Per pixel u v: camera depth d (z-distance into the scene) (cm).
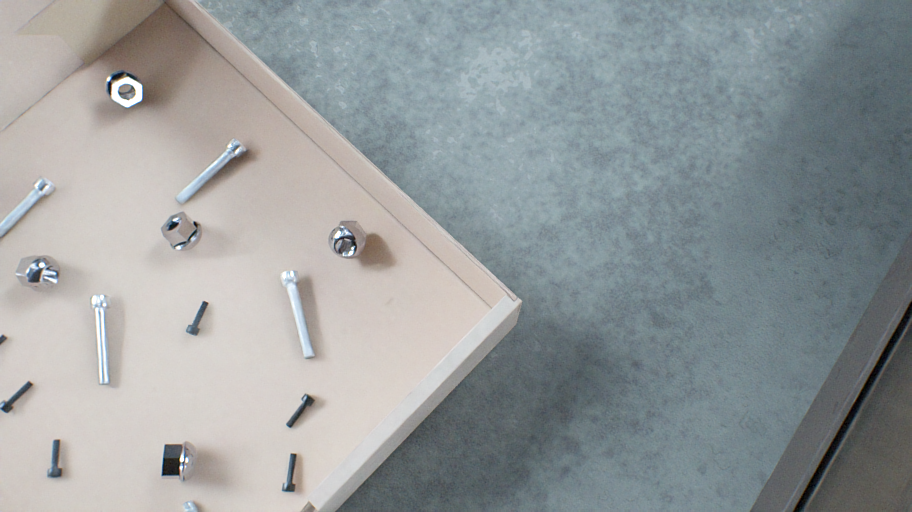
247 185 53.4
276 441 48.5
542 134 54.2
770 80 54.9
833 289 50.5
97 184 53.8
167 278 51.7
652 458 47.8
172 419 49.0
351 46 56.6
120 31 56.4
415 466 48.1
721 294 50.6
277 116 54.9
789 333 49.7
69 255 52.4
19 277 50.3
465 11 57.2
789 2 56.6
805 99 54.4
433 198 53.1
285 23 57.3
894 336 42.2
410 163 53.9
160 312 51.0
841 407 40.3
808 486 40.3
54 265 50.7
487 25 56.8
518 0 57.3
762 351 49.5
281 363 49.8
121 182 53.8
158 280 51.7
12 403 49.2
